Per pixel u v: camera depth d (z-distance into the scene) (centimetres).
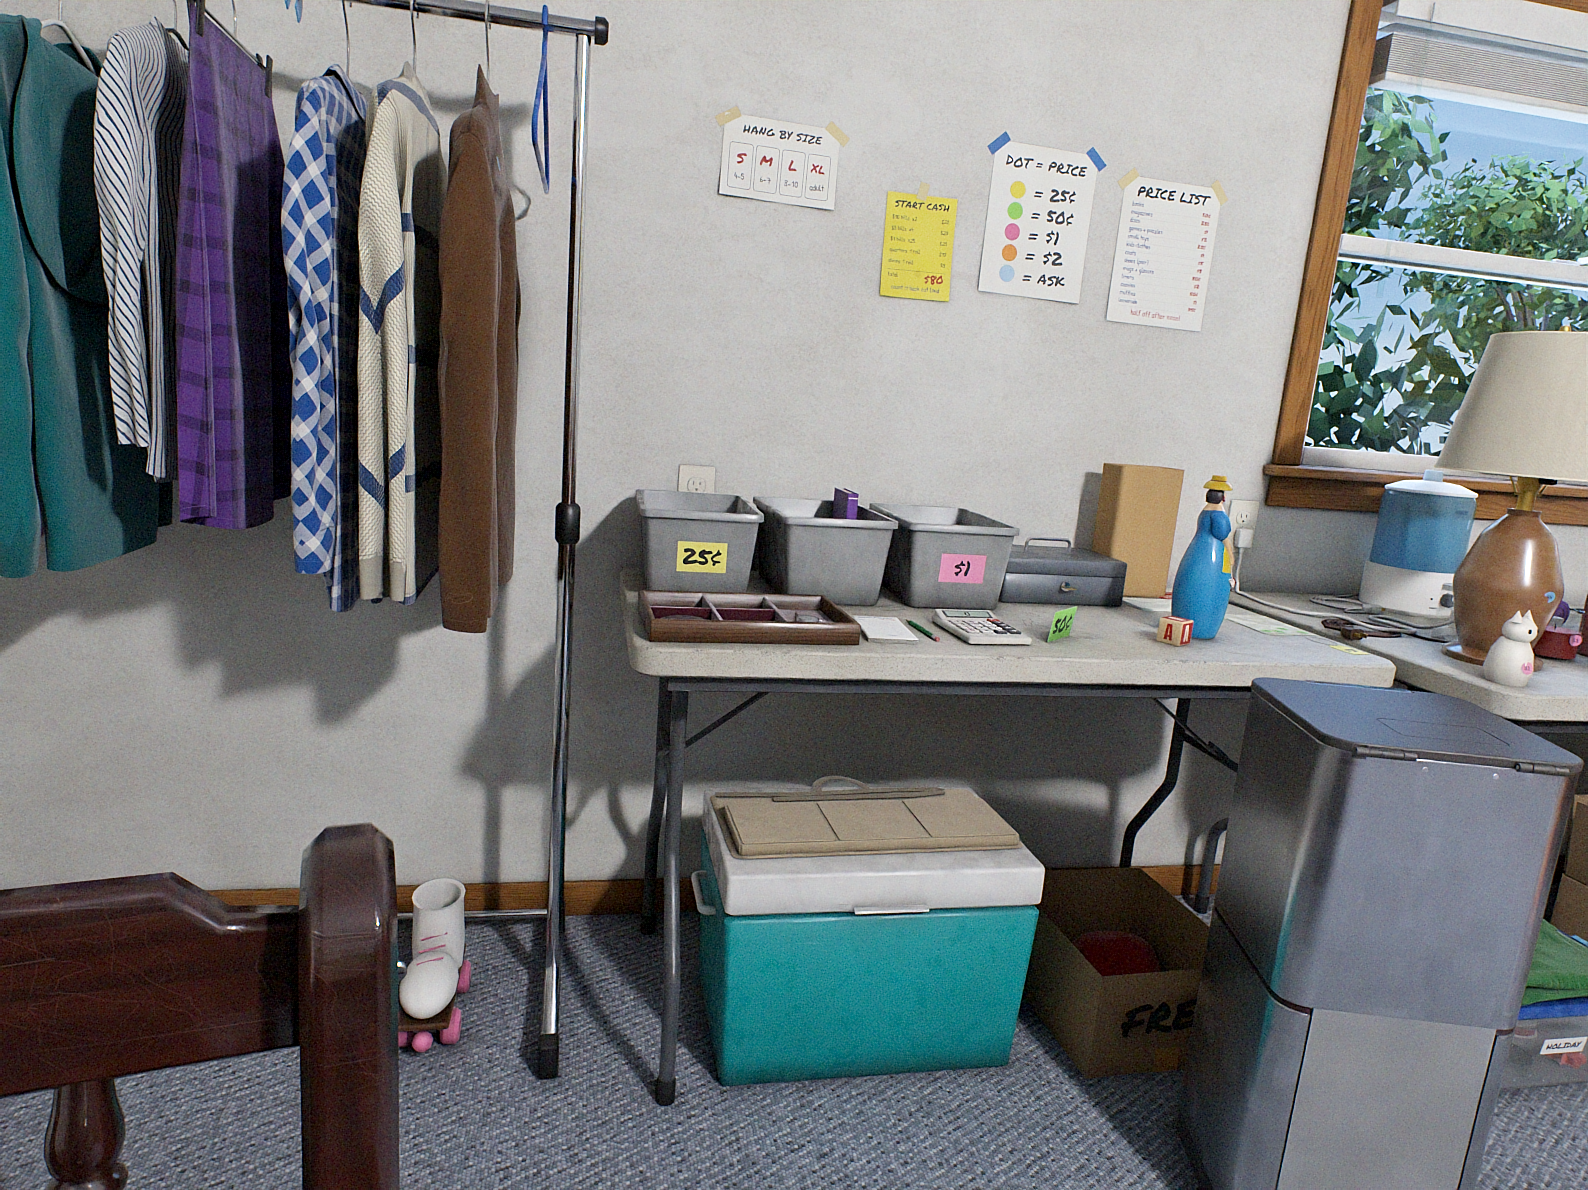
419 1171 135.9
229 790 185.5
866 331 191.5
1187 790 229.2
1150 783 226.7
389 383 127.2
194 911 48.8
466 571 134.7
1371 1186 127.6
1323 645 167.6
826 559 164.9
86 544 137.9
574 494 158.9
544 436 183.5
